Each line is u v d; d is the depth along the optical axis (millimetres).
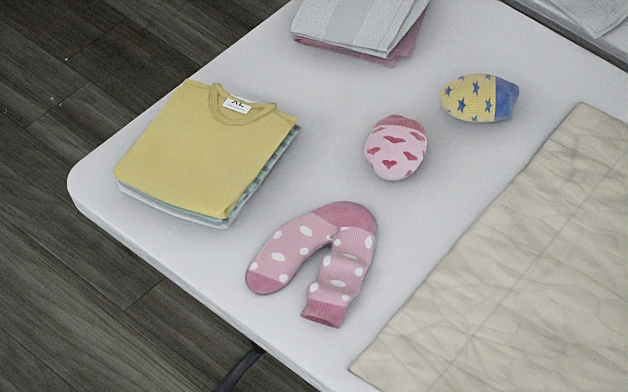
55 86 2849
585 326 1551
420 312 1573
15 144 2773
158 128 1686
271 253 1620
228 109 1708
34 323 2544
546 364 1530
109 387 2463
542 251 1610
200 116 1700
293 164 1705
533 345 1544
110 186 1704
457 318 1566
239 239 1650
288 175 1697
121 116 2796
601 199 1643
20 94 2843
